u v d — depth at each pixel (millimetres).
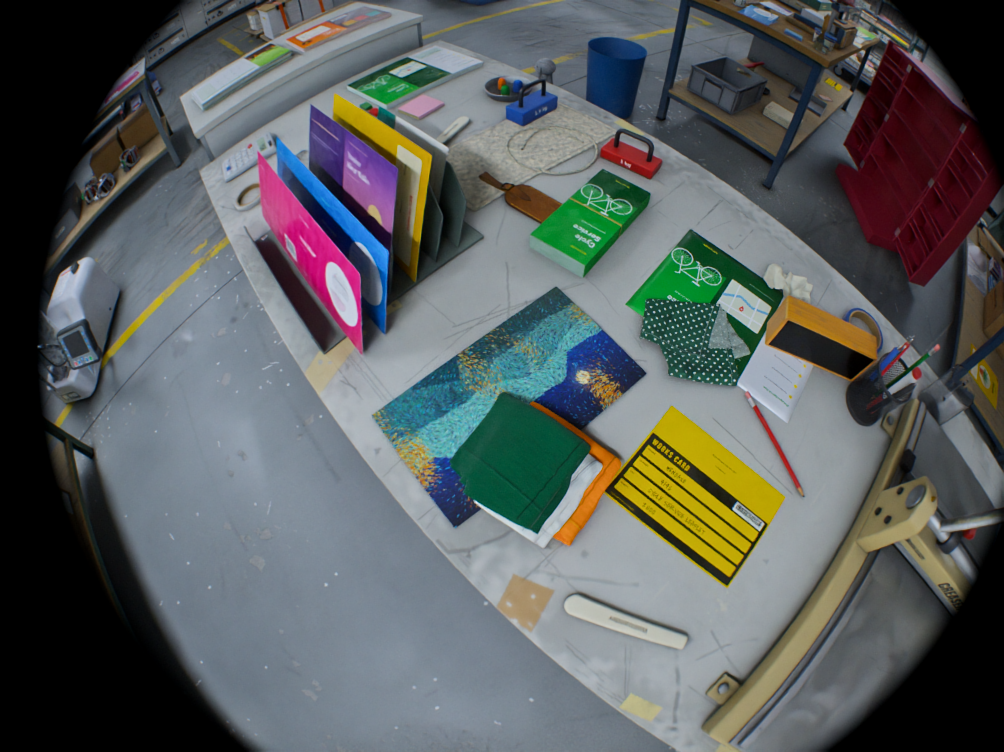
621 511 519
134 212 1957
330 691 949
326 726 877
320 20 1109
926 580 382
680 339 627
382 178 532
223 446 1312
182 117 2543
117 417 1313
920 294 1750
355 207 616
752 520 509
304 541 1188
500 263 690
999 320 1260
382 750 859
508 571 482
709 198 783
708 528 506
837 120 2558
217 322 1556
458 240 687
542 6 3208
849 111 2702
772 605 451
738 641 431
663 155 839
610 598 467
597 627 450
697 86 1994
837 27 1420
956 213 1250
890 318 1657
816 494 522
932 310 1704
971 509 437
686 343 624
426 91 951
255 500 1234
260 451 1317
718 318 647
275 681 932
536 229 685
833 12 1235
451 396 582
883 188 1970
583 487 509
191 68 3248
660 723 380
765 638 429
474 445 538
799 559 479
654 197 774
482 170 790
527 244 709
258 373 1455
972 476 466
